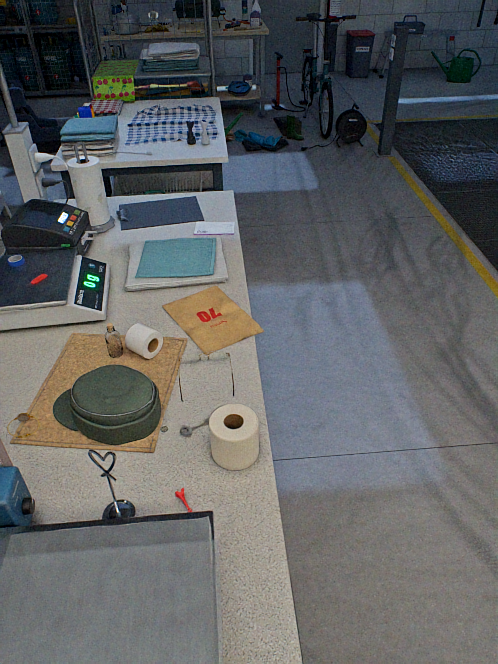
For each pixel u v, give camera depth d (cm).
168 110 312.8
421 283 331.2
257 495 110.0
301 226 392.9
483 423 241.8
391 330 295.5
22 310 149.7
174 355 144.3
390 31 711.6
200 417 127.1
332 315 307.4
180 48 343.6
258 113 608.2
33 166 205.1
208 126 294.4
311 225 393.9
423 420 243.9
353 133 511.3
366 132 550.7
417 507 208.9
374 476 220.6
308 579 187.5
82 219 184.4
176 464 116.5
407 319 303.0
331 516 206.6
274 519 105.6
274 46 726.9
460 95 648.1
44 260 166.3
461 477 219.4
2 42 682.2
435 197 426.8
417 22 705.0
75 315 153.2
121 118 309.4
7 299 150.0
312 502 211.6
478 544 196.4
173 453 118.9
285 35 719.6
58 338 151.6
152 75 338.1
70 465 116.9
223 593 94.4
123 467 116.1
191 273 171.3
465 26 730.6
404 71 745.0
